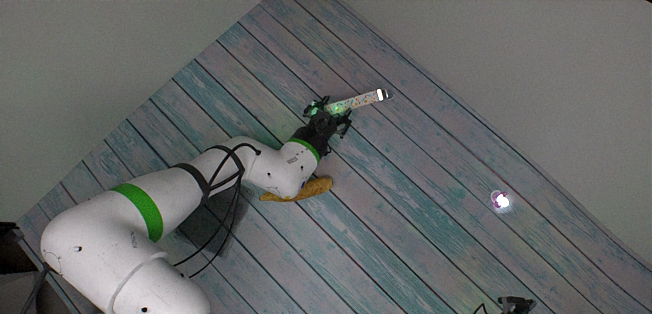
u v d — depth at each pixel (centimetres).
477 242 104.0
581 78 73.3
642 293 99.5
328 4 123.8
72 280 50.3
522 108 95.7
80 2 76.3
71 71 86.8
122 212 56.9
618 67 64.8
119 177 110.7
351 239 104.9
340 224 106.0
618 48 62.2
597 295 99.5
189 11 103.5
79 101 95.4
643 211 87.3
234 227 106.4
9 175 94.2
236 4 116.4
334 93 116.0
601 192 94.5
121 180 110.4
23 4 69.0
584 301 99.2
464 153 110.4
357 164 110.2
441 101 114.6
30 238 106.5
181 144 112.8
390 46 119.5
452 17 90.3
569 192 106.5
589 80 72.1
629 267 101.2
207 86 117.3
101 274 49.1
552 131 93.0
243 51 120.1
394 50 119.2
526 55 81.0
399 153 110.8
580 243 103.2
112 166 111.5
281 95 116.1
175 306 49.5
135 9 88.9
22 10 69.6
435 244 104.1
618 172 84.2
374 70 117.6
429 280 101.8
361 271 102.8
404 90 115.7
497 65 90.9
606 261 101.7
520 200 106.7
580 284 100.4
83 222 52.1
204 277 103.2
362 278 102.3
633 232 96.0
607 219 100.7
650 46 58.5
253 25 122.4
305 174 89.1
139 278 50.4
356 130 112.8
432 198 107.3
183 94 116.8
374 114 114.0
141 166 111.4
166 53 108.5
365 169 109.8
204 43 118.3
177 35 106.7
